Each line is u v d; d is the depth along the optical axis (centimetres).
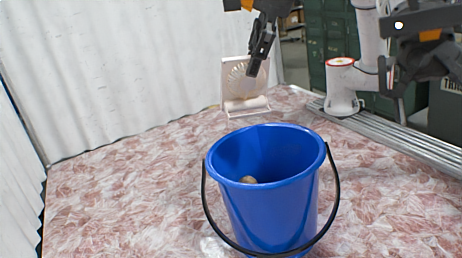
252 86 65.5
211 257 81.0
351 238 78.1
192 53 158.6
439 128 245.8
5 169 93.6
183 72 157.2
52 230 101.0
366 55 109.8
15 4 117.2
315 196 70.8
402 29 36.5
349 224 82.4
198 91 166.9
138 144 147.2
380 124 119.1
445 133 242.4
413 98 258.2
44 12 122.5
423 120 282.4
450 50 40.4
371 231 78.8
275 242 71.1
